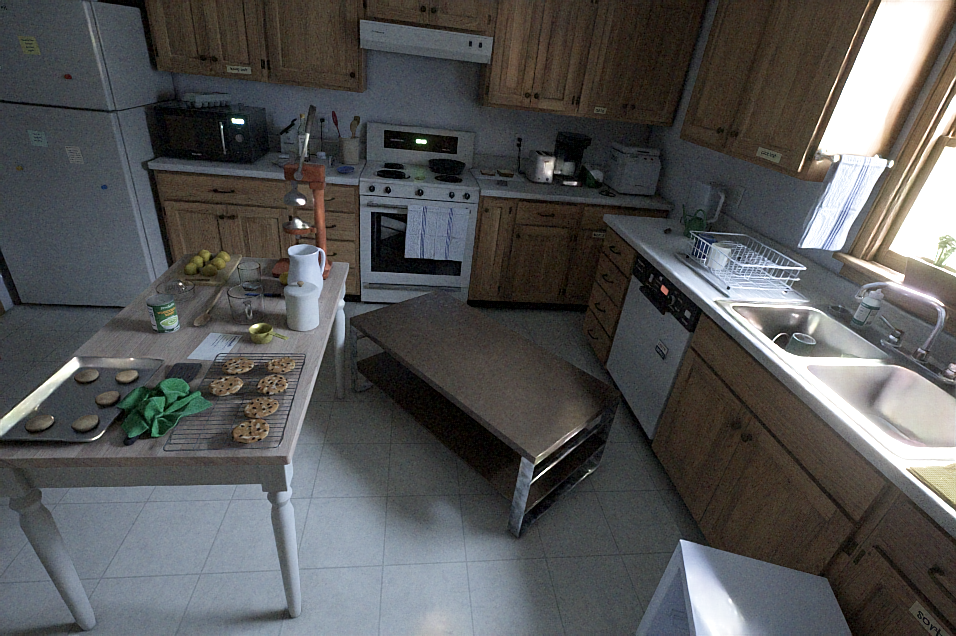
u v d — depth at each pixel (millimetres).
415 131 3333
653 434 2245
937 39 1604
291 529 1320
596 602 1675
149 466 1159
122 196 2633
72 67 2321
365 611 1563
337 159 3299
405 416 2412
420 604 1602
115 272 2833
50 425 1137
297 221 1931
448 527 1875
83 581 1548
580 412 1898
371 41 2705
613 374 2672
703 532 1829
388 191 2950
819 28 1732
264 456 1137
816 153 1743
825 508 1312
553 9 2842
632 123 3543
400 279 3278
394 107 3293
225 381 1313
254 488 1934
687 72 3128
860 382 1552
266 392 1297
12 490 1117
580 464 2039
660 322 2203
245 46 2750
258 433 1159
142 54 2692
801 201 2179
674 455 2044
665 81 3119
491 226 3162
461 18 2807
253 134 2880
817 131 1737
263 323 1574
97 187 2596
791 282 2129
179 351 1457
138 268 2838
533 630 1569
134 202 2670
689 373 1961
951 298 1528
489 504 1993
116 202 2645
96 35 2298
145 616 1478
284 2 2667
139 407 1167
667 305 2139
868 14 1566
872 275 1767
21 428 1126
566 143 3234
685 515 2057
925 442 1470
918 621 1069
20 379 2339
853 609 1221
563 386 2040
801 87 1802
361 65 2879
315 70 2852
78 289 2856
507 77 2992
